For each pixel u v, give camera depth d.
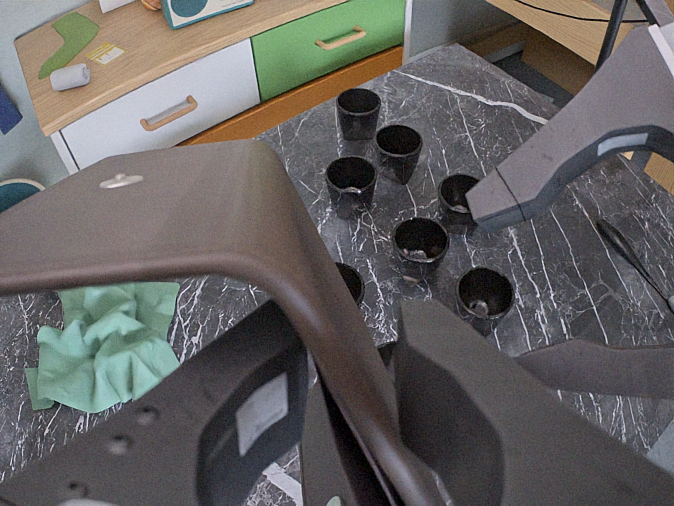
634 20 0.718
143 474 0.064
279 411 0.101
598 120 0.139
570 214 0.709
